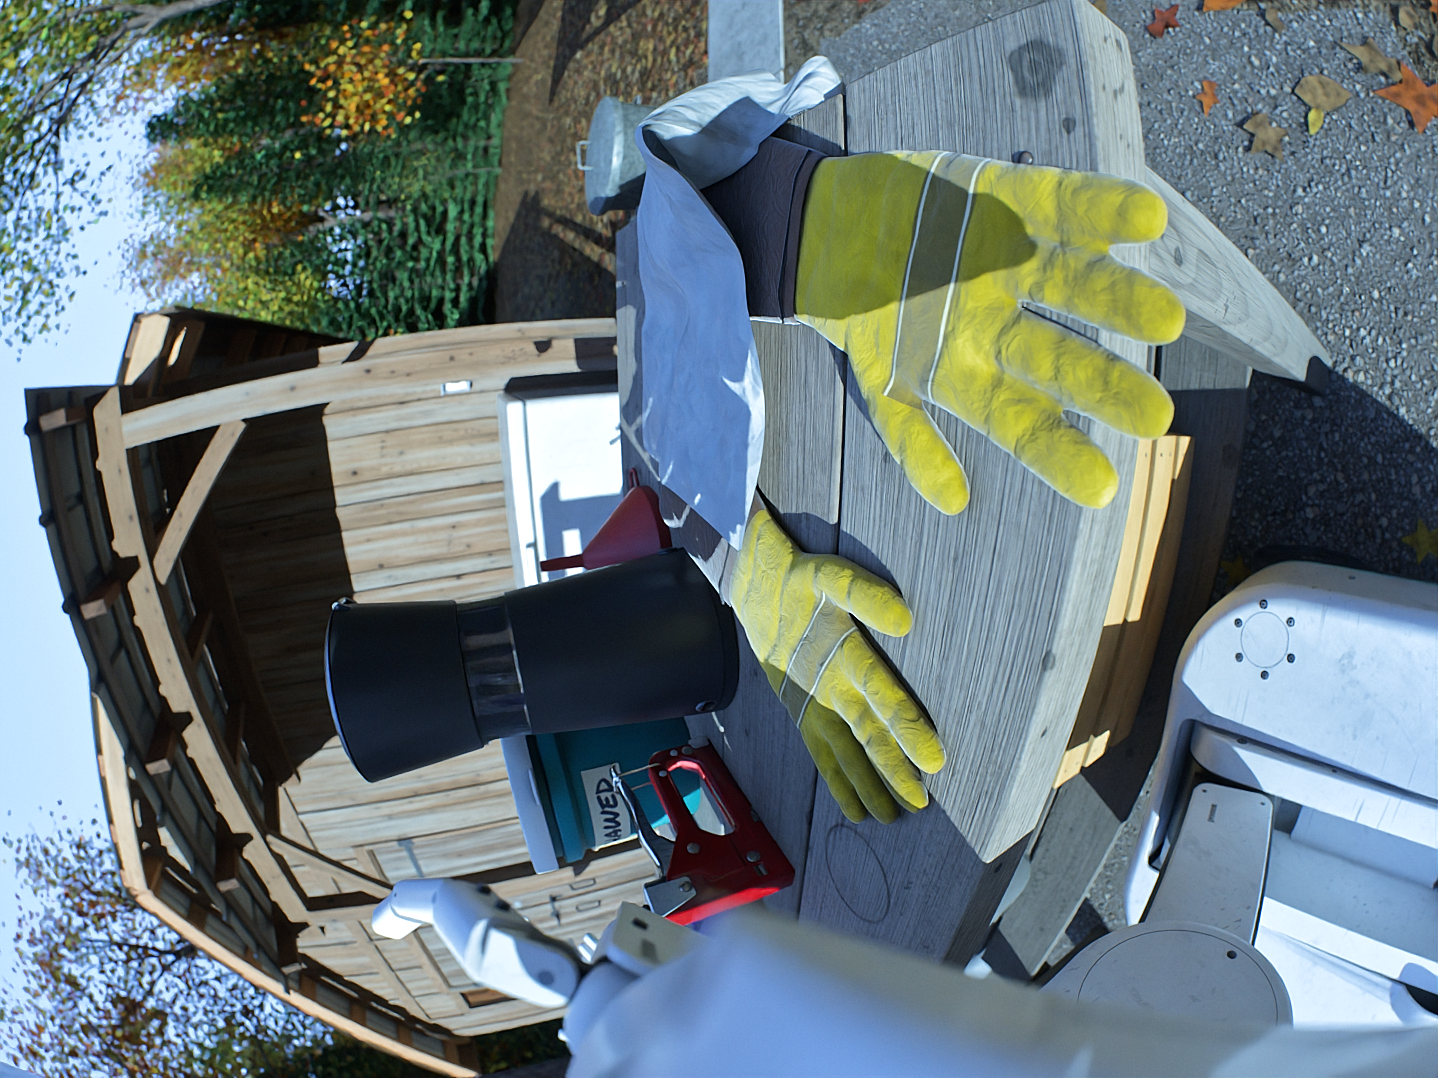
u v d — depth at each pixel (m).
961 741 0.245
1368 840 0.301
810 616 0.324
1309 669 0.337
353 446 2.137
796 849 0.419
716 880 0.417
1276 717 0.370
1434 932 0.155
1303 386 0.435
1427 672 0.216
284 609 2.174
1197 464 0.533
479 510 2.480
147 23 1.789
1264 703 0.383
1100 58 0.116
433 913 0.120
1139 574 0.519
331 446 2.091
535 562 1.962
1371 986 0.193
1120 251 0.144
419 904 0.135
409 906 0.140
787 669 0.352
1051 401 0.169
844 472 0.300
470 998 3.550
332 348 1.959
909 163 0.189
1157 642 0.602
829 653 0.310
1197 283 0.218
